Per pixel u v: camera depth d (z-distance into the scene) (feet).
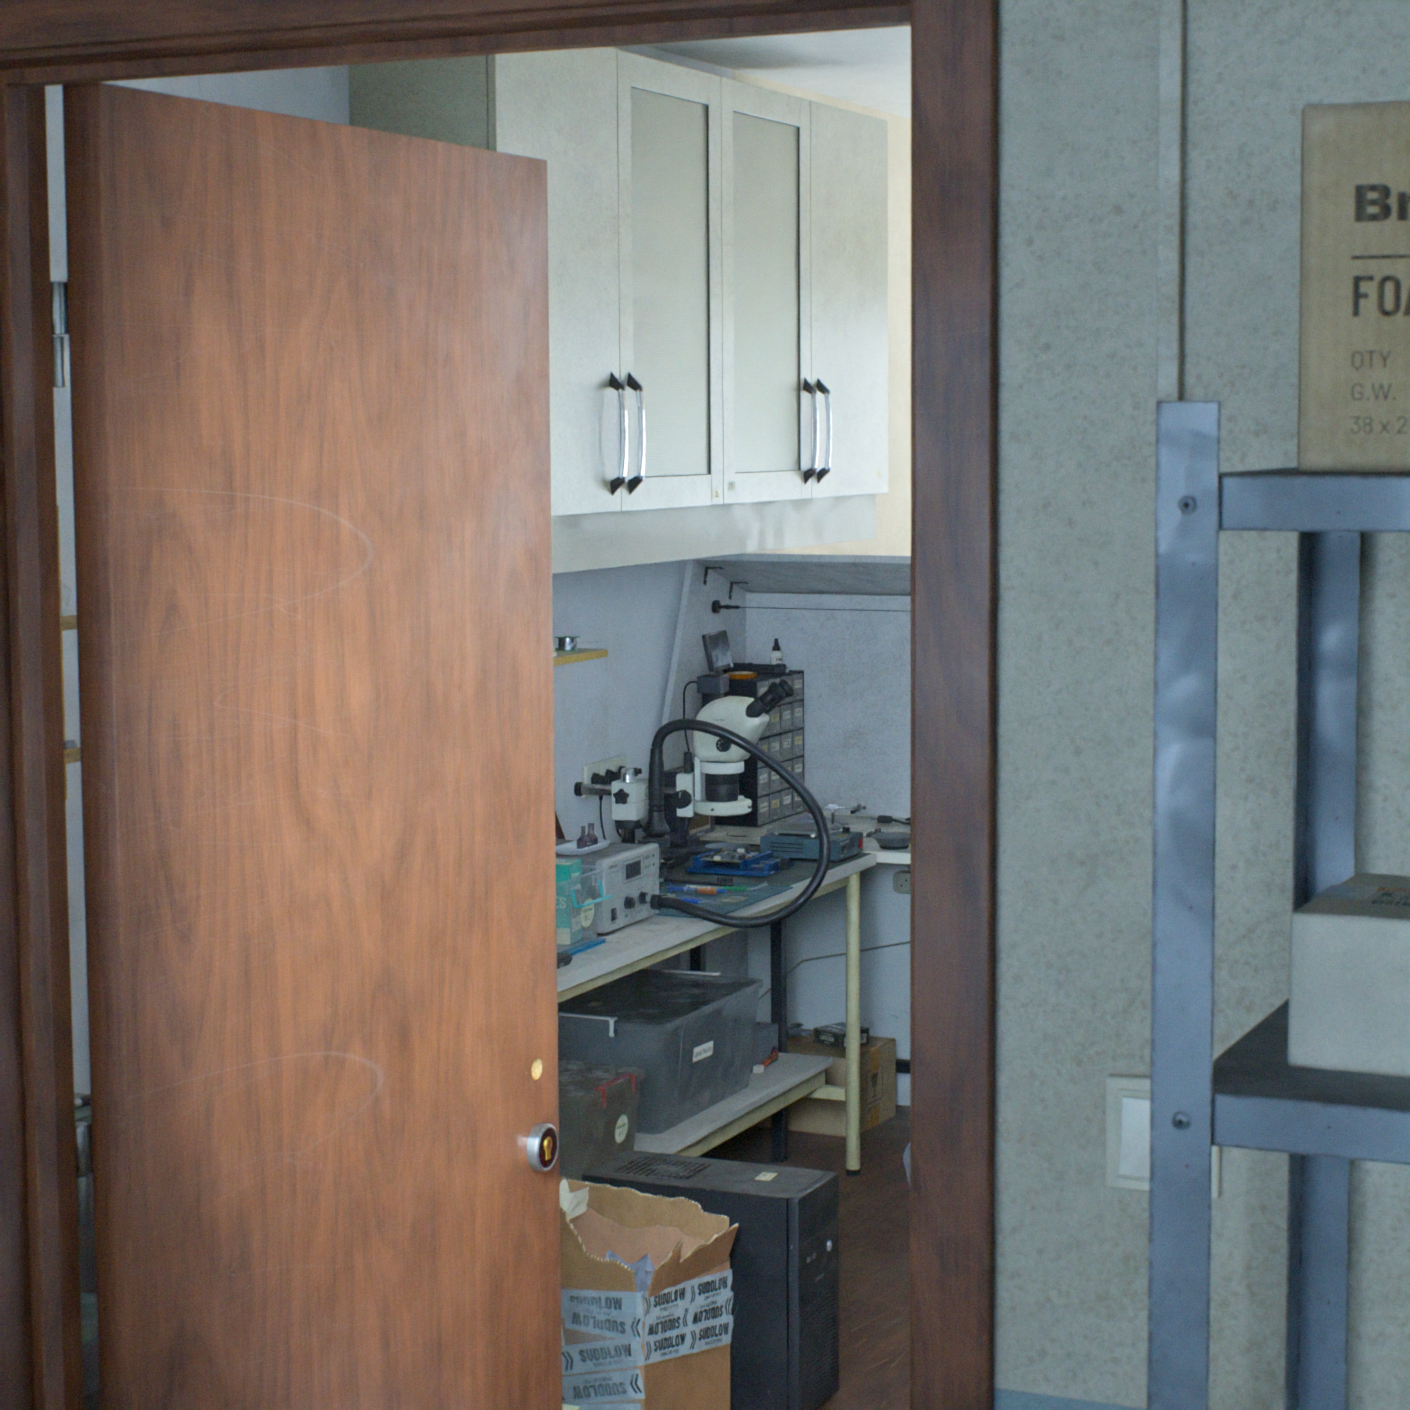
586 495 19.141
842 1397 16.712
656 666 22.765
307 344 9.020
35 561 7.982
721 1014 23.875
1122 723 6.463
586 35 7.043
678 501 20.483
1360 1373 6.372
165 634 8.372
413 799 9.729
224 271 8.584
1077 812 6.527
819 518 23.211
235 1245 8.821
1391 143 4.950
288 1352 9.122
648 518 20.262
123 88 8.090
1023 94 6.423
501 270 10.169
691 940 18.835
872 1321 18.125
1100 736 6.488
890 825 23.100
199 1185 8.630
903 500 27.785
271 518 8.866
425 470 9.726
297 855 9.071
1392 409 4.994
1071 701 6.509
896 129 27.262
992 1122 6.657
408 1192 9.790
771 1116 22.029
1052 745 6.538
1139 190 6.333
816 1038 23.241
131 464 8.190
